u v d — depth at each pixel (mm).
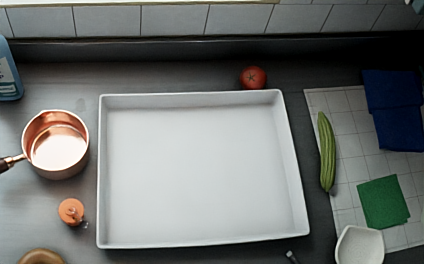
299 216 790
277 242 778
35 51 1042
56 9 947
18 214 838
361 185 827
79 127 945
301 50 1040
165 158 907
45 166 904
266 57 1062
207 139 931
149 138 939
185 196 851
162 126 957
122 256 780
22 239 804
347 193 829
